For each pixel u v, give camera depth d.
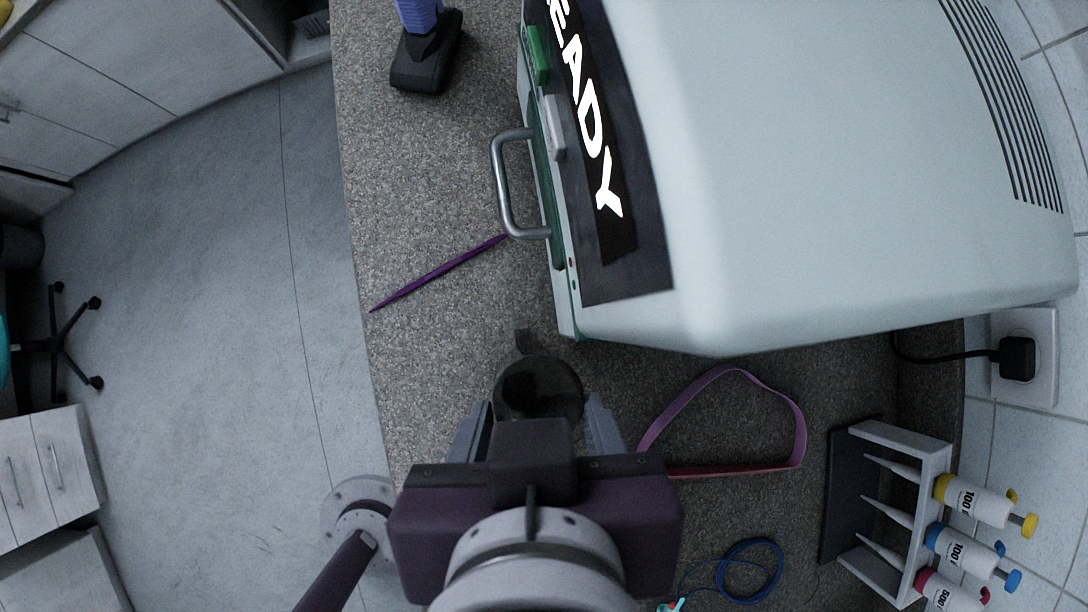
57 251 1.421
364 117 0.382
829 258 0.092
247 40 0.951
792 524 0.381
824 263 0.092
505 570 0.113
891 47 0.079
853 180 0.089
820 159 0.089
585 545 0.129
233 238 1.339
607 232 0.162
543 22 0.182
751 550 0.387
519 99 0.354
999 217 0.079
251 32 0.941
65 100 0.824
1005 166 0.075
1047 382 0.131
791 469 0.376
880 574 0.299
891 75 0.081
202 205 1.339
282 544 1.422
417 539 0.157
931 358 0.280
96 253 1.398
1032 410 0.157
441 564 0.160
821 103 0.087
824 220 0.091
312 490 1.390
